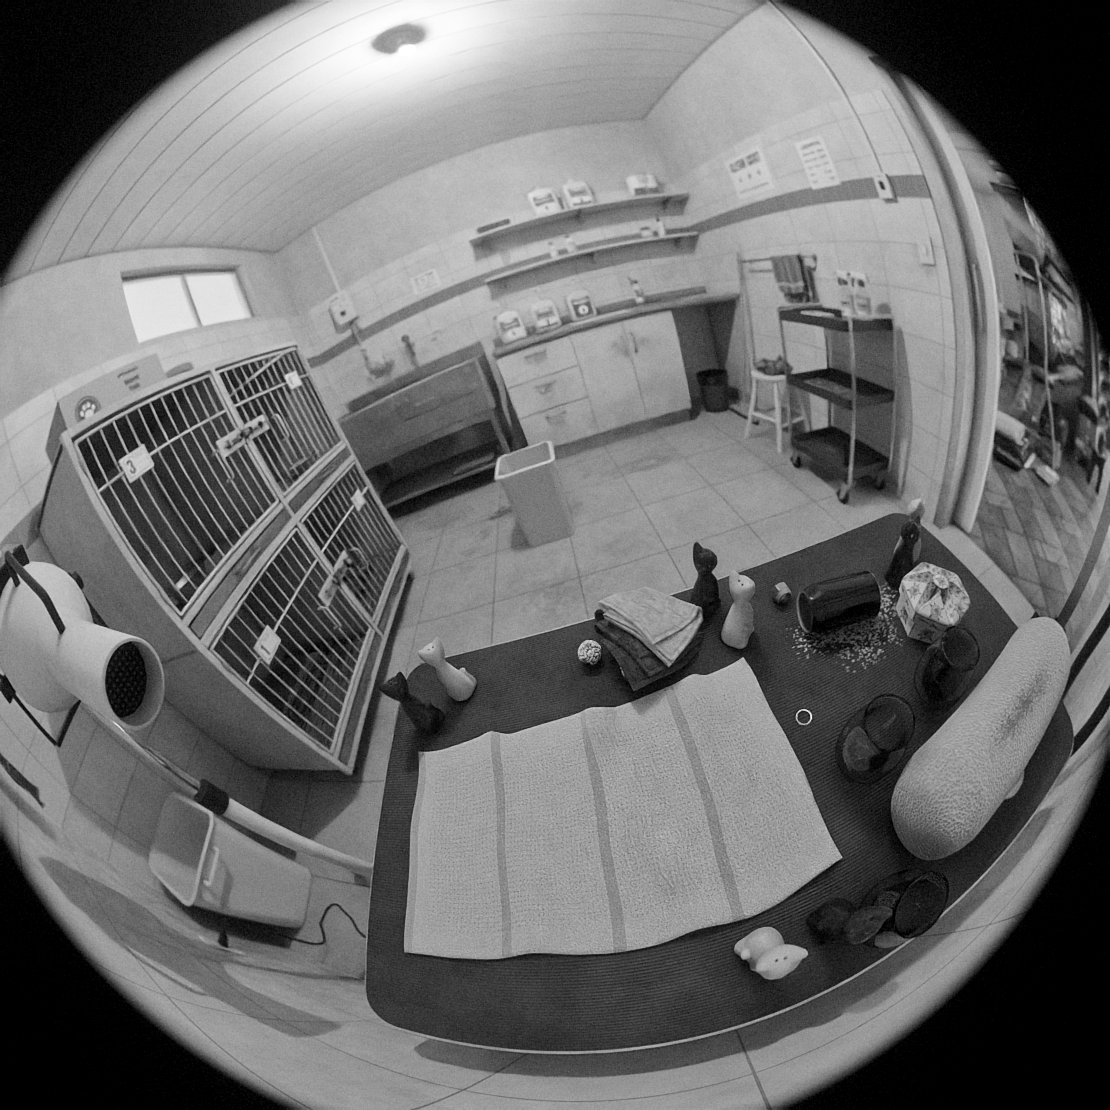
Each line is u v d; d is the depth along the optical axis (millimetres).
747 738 348
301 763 1025
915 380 890
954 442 790
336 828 970
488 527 2267
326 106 580
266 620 1468
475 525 2345
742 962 159
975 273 321
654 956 198
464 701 533
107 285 519
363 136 992
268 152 697
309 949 567
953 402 720
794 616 446
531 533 1883
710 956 178
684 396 2422
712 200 1554
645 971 187
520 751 436
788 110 484
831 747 294
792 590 479
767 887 211
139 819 505
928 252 458
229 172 650
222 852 549
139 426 724
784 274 1320
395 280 2252
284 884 684
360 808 1027
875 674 326
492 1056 169
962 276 382
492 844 344
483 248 2174
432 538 2410
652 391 2402
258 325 1768
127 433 671
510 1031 149
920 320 706
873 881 155
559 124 1475
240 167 671
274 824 465
